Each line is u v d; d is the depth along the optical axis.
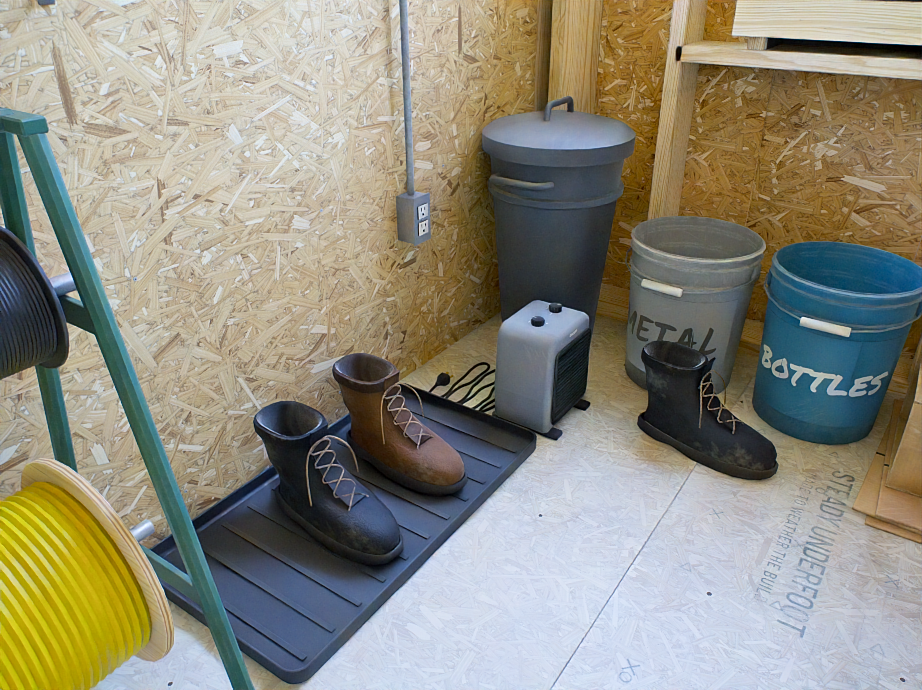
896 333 1.436
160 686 1.059
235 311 1.306
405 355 1.793
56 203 0.722
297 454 1.265
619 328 2.060
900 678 1.066
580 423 1.646
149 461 0.828
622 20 1.904
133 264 1.114
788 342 1.517
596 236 1.725
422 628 1.148
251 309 1.336
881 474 1.457
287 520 1.362
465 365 1.878
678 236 1.812
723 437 1.467
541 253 1.720
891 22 1.451
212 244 1.226
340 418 1.644
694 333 1.632
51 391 0.927
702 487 1.448
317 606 1.182
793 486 1.450
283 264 1.373
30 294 0.718
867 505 1.376
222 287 1.267
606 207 1.702
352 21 1.355
